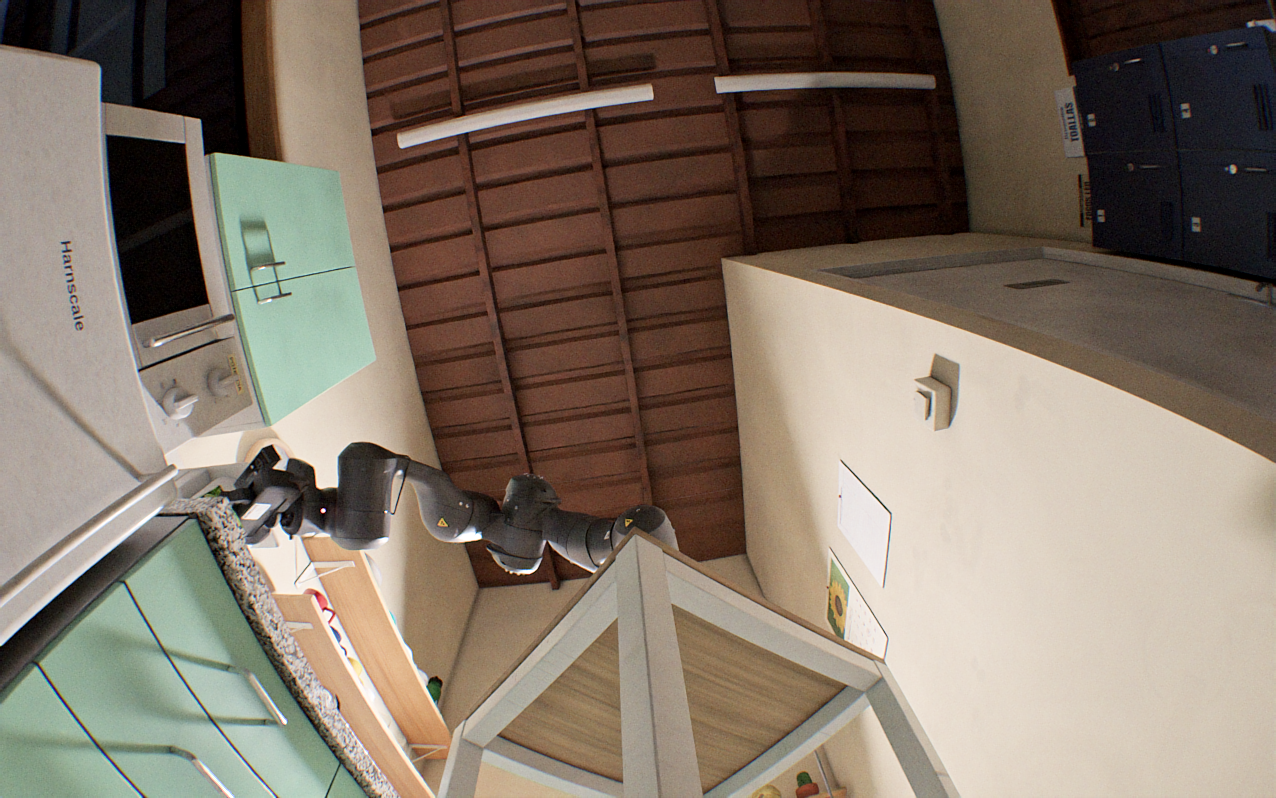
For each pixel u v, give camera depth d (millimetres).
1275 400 301
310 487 770
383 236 2390
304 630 1146
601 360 2616
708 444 2741
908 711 501
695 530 2910
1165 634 298
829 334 1293
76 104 297
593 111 2306
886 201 2419
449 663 2274
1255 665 160
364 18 2134
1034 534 560
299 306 1155
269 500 677
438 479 956
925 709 854
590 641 524
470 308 2570
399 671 1551
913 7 2061
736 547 2913
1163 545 324
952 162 2356
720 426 2748
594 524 1037
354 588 1455
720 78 2167
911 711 505
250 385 961
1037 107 1665
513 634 2533
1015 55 1680
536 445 2728
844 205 2384
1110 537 410
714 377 2647
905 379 925
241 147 2218
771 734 624
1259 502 200
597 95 2180
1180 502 305
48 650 222
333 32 1870
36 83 236
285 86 1523
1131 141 1005
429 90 2256
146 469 401
